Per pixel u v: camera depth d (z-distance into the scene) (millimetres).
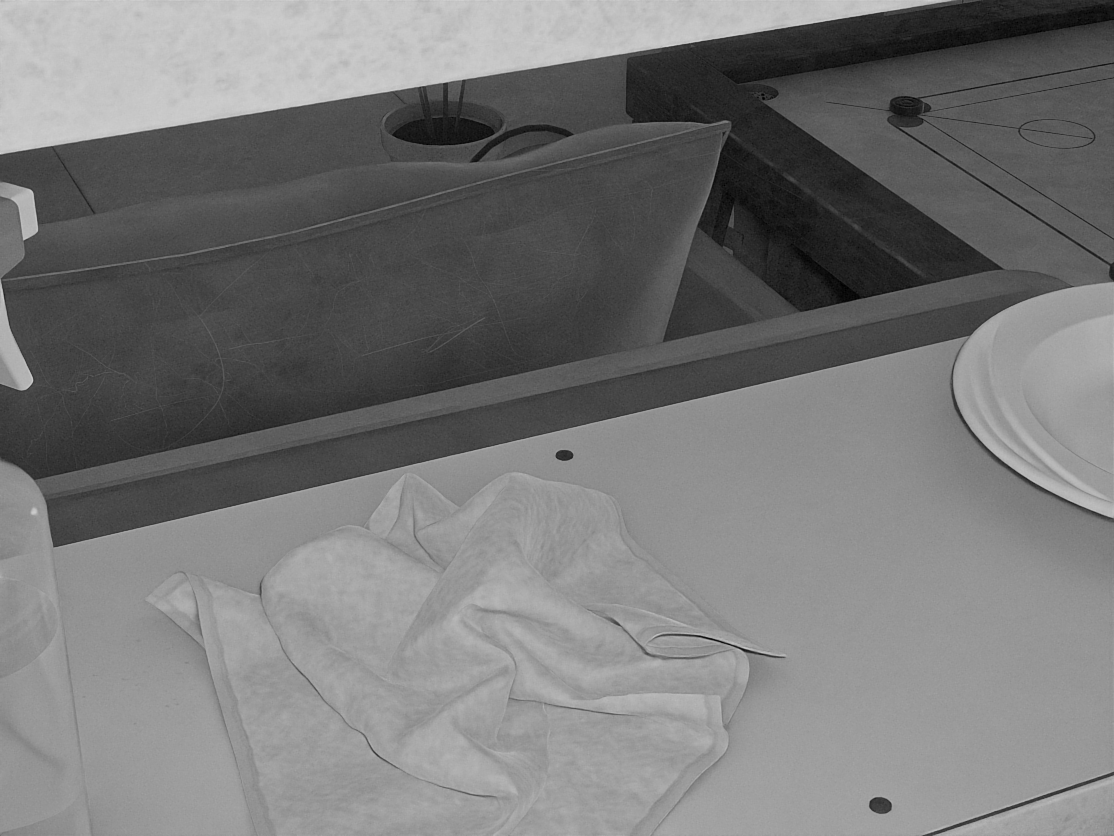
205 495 1039
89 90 468
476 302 1184
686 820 724
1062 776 746
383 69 496
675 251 1256
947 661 804
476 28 502
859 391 986
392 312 1165
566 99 3632
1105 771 748
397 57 496
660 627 764
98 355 1096
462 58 504
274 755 751
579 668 783
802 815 727
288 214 1176
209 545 871
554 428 1101
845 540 876
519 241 1189
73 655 805
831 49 1985
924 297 1229
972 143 1834
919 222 1649
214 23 473
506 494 799
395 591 810
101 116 472
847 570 857
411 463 1071
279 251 1157
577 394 1124
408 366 1176
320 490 908
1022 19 2064
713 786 740
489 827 708
